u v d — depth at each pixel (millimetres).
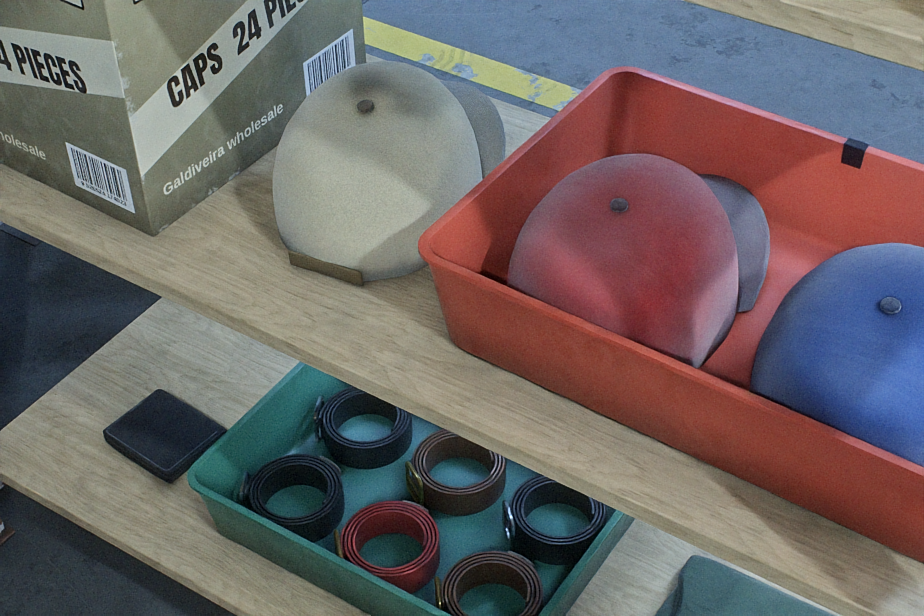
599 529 1547
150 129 1237
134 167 1248
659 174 1128
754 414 1008
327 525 1580
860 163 1205
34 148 1328
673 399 1051
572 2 2643
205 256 1274
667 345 1107
